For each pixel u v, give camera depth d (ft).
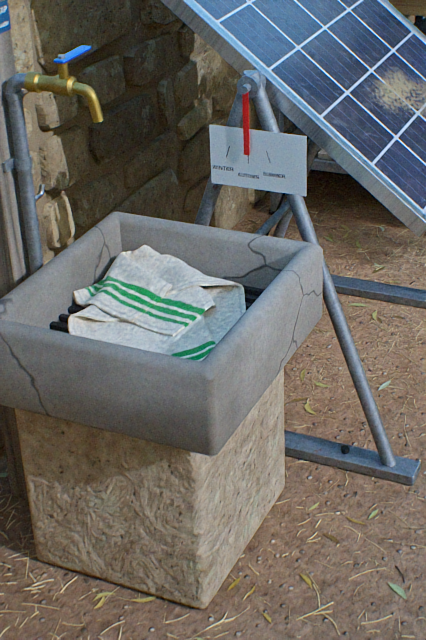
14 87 6.356
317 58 7.591
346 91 7.535
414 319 9.788
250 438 6.954
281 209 9.894
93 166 8.836
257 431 7.048
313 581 6.998
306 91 7.235
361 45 8.082
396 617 6.713
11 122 6.479
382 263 10.748
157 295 6.937
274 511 7.614
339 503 7.655
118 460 6.492
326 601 6.854
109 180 9.011
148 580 6.863
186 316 6.718
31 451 6.776
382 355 9.286
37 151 8.090
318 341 9.522
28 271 7.005
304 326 6.896
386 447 7.803
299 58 7.451
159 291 6.955
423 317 9.812
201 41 10.062
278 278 6.564
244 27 7.292
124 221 7.404
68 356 6.049
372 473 7.873
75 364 6.054
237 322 6.147
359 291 10.139
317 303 7.050
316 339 9.552
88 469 6.635
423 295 9.983
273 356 6.479
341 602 6.841
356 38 8.106
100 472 6.603
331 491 7.773
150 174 9.620
